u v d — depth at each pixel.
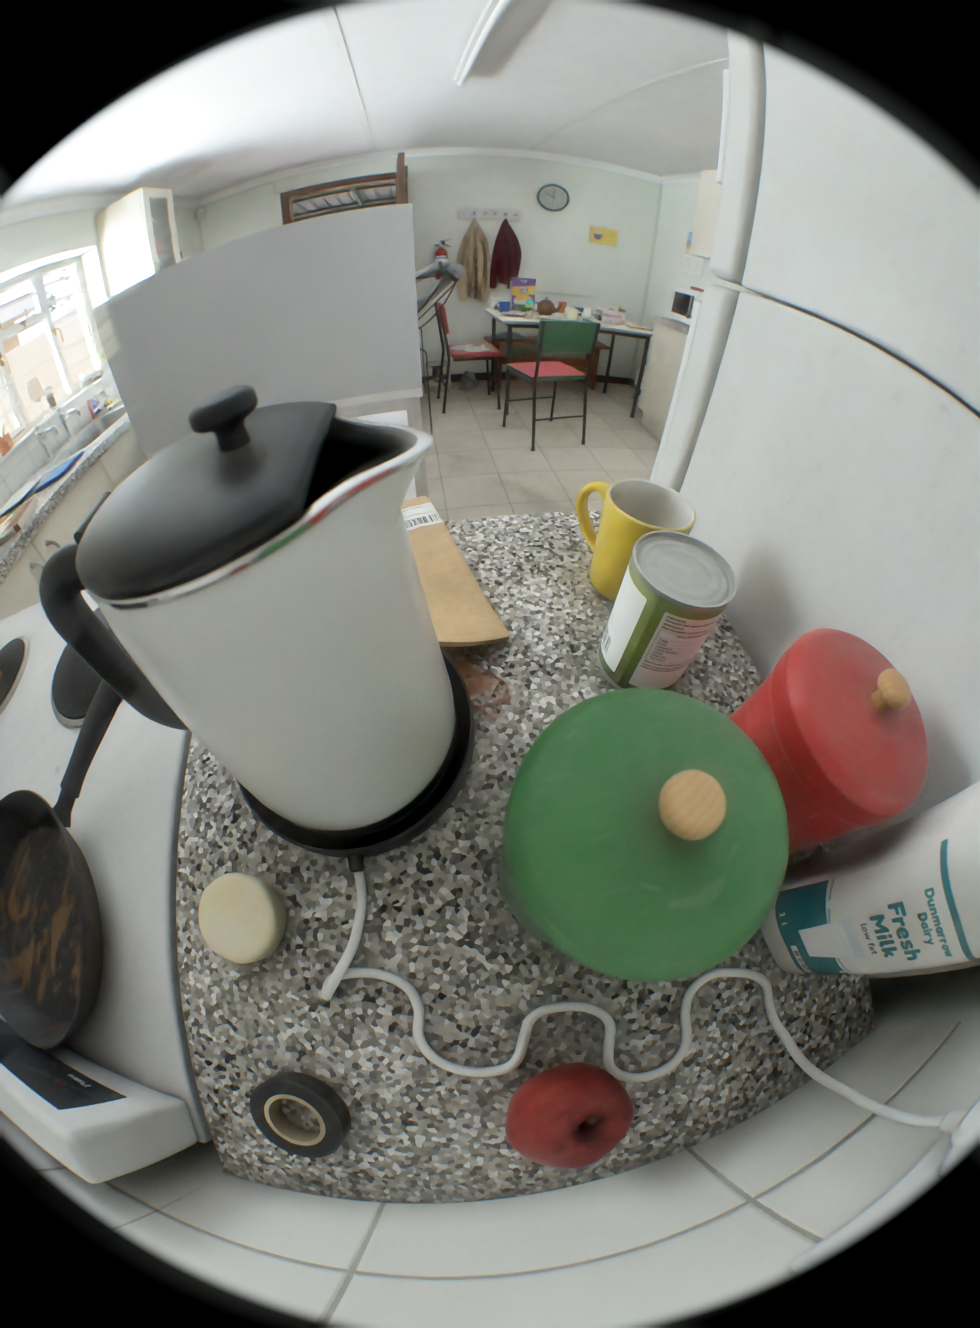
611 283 2.535
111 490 0.930
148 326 0.631
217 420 0.090
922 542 0.158
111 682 0.169
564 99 0.563
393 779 0.202
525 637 0.346
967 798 0.093
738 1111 0.128
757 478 0.305
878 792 0.122
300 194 1.455
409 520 0.433
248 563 0.091
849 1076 0.103
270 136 0.598
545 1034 0.179
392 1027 0.179
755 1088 0.137
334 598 0.119
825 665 0.158
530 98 0.584
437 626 0.330
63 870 0.186
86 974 0.126
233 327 0.758
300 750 0.149
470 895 0.231
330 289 0.760
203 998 0.170
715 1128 0.123
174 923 0.202
